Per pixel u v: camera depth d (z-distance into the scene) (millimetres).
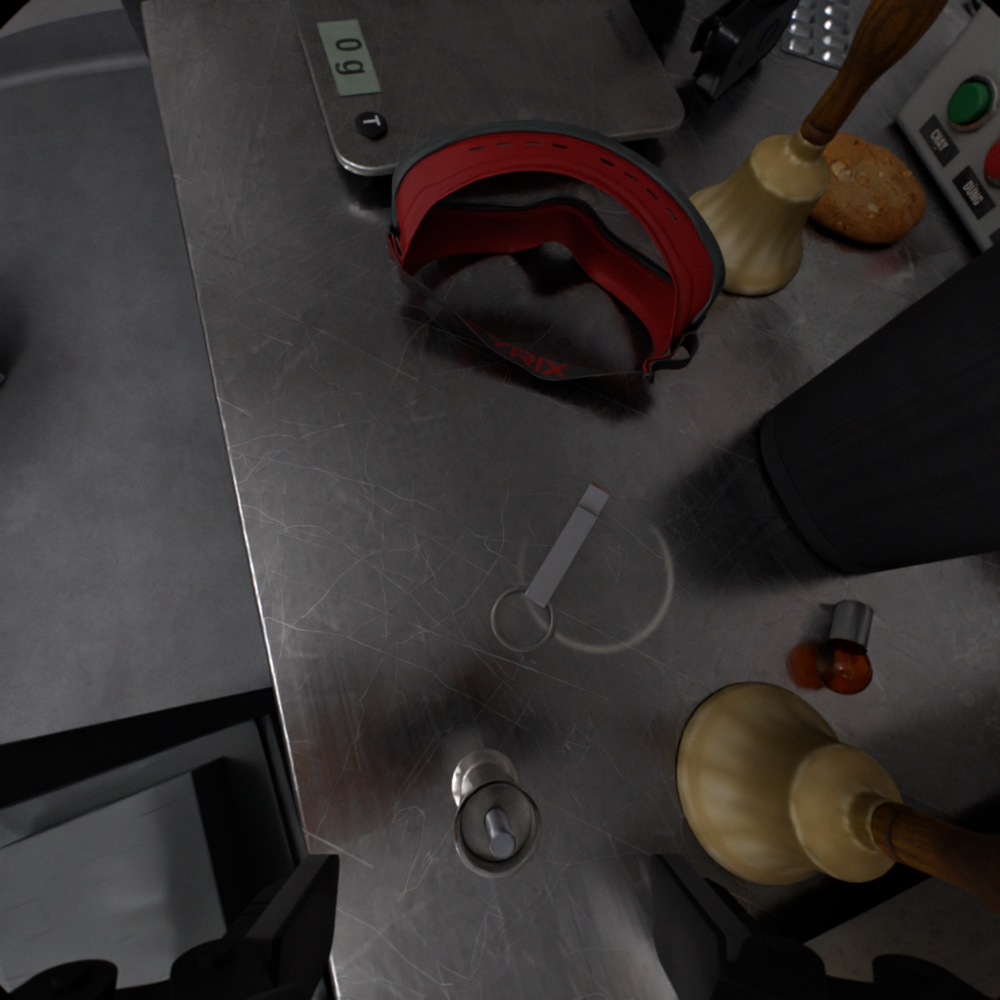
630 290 286
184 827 657
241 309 265
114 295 1119
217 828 690
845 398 216
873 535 226
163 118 294
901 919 197
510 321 282
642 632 243
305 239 282
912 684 251
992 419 165
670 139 336
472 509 250
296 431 251
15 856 628
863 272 323
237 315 264
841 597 260
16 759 338
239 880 699
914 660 255
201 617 959
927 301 184
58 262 1126
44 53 1222
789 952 81
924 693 251
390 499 247
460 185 224
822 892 221
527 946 203
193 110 297
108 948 614
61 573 952
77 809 732
